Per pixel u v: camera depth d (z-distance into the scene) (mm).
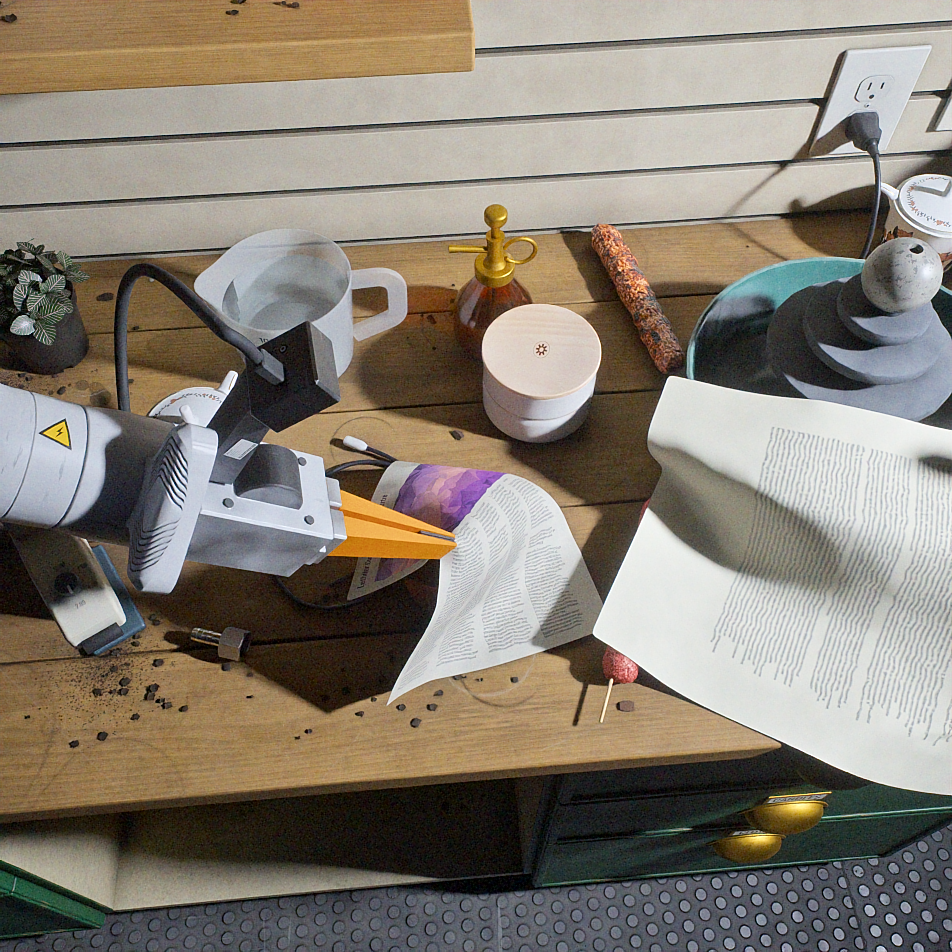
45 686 795
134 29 586
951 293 900
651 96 939
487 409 923
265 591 840
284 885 1417
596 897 1515
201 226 1032
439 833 1456
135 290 1034
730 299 912
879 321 776
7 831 1091
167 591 492
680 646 803
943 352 831
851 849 1370
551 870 1320
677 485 867
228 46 579
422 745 766
